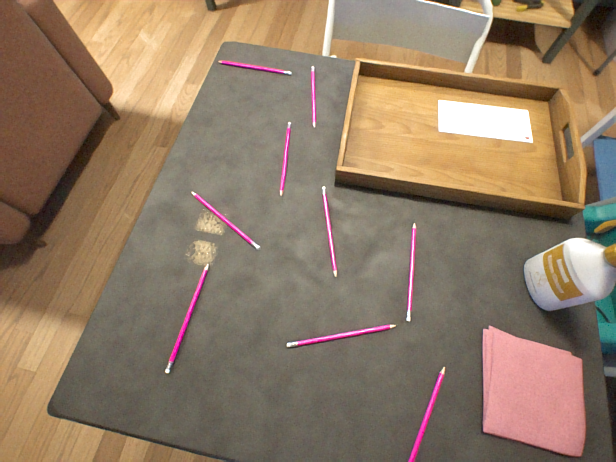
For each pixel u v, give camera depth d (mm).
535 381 485
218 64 759
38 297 1248
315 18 1933
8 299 1243
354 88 651
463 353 511
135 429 463
